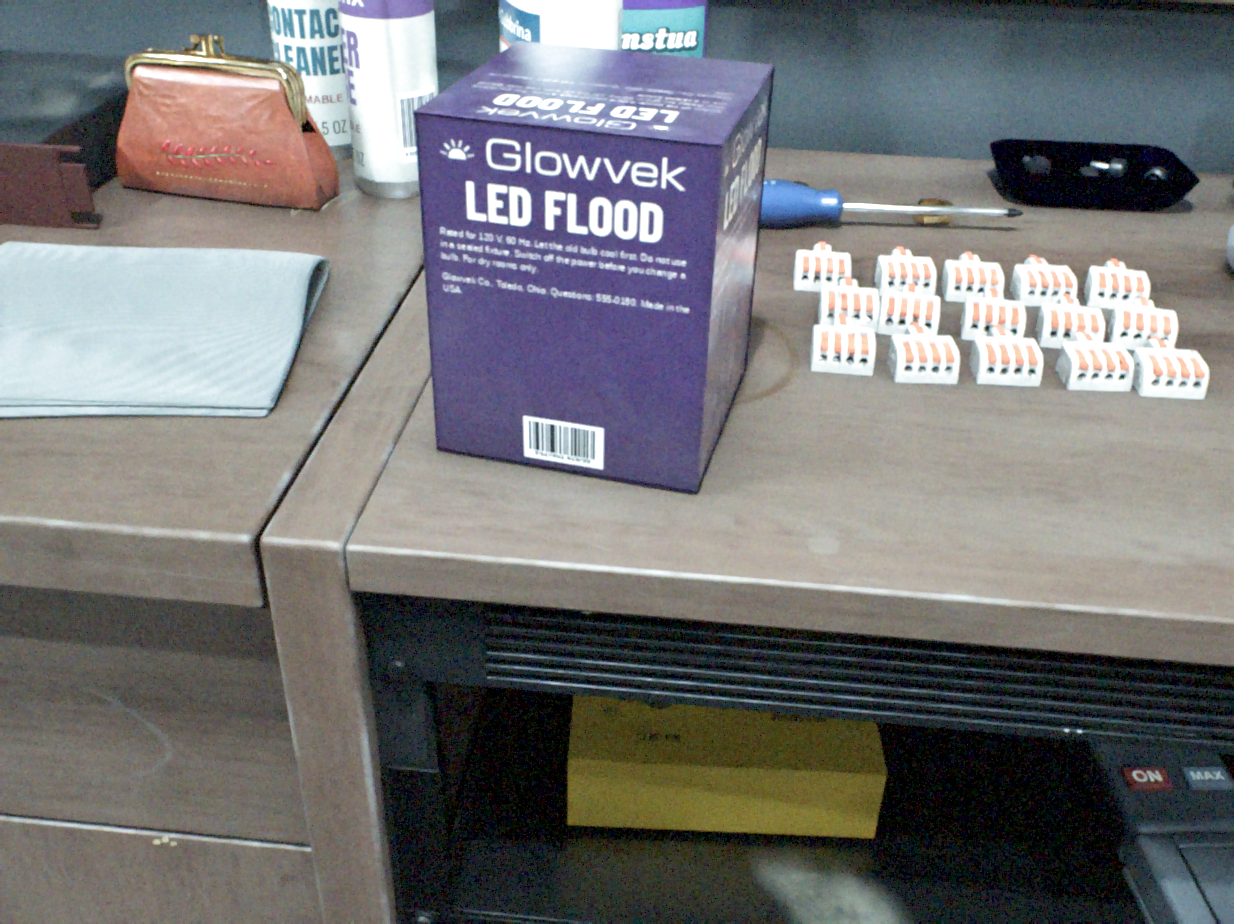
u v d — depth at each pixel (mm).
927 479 448
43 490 427
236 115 644
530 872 532
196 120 650
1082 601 389
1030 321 567
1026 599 389
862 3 746
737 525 420
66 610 467
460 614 426
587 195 386
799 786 532
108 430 463
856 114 782
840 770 526
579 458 440
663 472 434
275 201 661
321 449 455
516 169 388
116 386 484
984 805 572
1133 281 576
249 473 440
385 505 425
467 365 432
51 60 758
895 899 525
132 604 462
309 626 425
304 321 544
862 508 431
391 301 568
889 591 391
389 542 406
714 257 386
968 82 764
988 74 760
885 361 528
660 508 428
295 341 522
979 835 556
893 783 582
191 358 505
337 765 462
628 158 376
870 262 622
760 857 543
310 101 712
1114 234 664
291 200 659
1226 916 490
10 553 421
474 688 670
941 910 521
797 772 527
